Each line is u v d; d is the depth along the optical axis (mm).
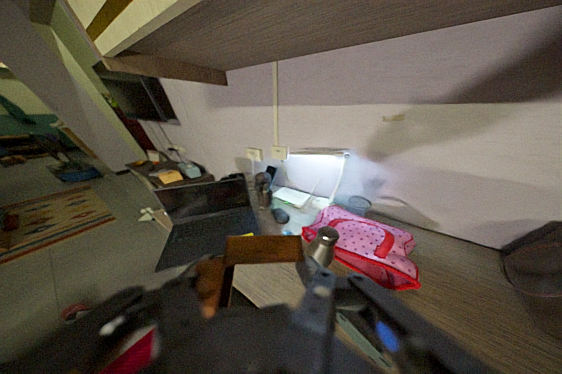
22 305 825
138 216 1508
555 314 268
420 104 359
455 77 308
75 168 2033
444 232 512
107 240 1233
